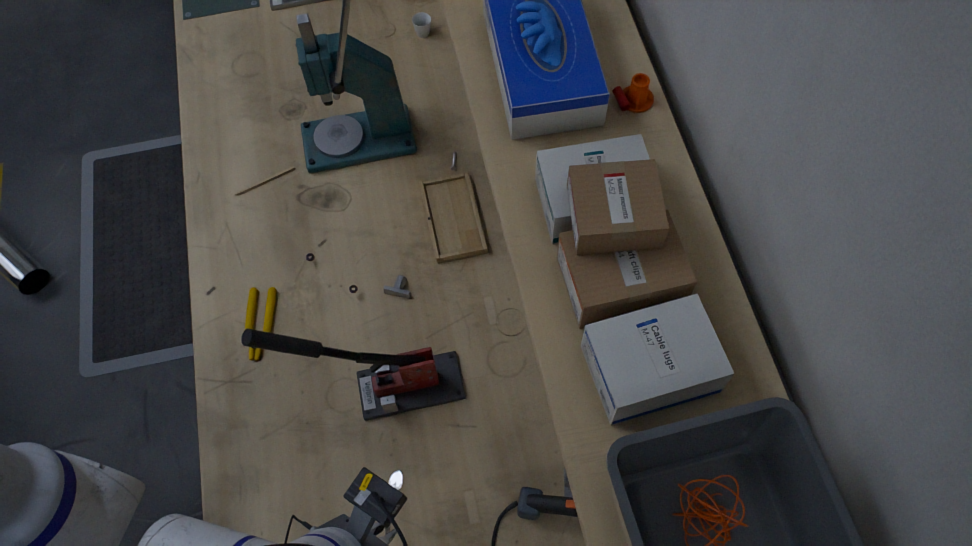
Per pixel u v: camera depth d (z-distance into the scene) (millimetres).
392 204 1575
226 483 1335
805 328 801
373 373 1404
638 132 962
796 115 732
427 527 1295
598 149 885
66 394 2368
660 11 1018
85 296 2509
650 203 805
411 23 1789
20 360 2420
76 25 3036
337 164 1602
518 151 954
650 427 798
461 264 1511
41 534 1072
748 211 878
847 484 780
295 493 1325
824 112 684
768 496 765
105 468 1181
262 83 1722
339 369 1421
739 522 724
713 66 891
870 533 755
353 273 1508
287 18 1805
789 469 776
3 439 2310
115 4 3080
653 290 806
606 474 778
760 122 806
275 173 1615
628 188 814
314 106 1690
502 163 946
